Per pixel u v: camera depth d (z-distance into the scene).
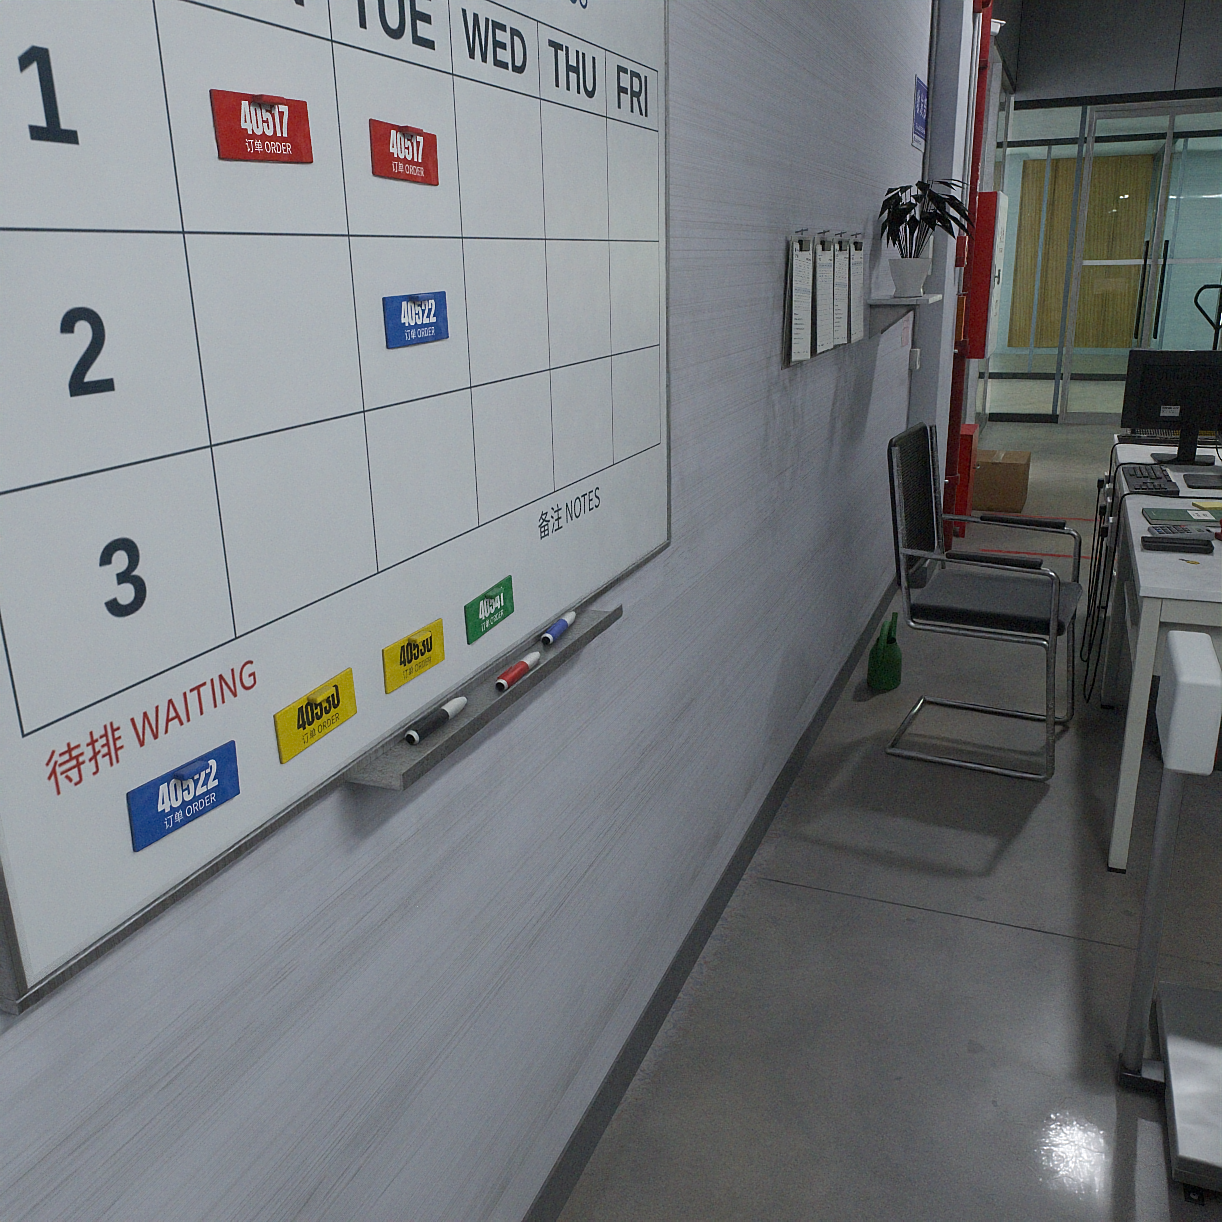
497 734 1.468
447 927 1.390
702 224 2.055
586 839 1.805
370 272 1.083
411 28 1.108
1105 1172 1.897
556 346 1.490
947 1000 2.342
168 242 0.840
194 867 0.932
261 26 0.911
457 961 1.424
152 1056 0.927
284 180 0.954
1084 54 9.190
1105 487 4.400
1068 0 9.123
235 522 0.938
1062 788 3.252
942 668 4.210
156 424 0.846
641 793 2.041
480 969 1.488
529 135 1.361
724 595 2.438
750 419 2.500
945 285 4.826
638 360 1.777
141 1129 0.923
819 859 2.899
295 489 1.008
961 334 5.294
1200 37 8.868
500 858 1.513
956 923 2.609
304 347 1.001
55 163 0.742
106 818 0.837
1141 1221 1.800
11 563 0.739
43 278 0.741
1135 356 4.003
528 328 1.408
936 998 2.349
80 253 0.767
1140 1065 2.059
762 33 2.299
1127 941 2.527
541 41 1.367
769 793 3.042
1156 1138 1.967
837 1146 1.965
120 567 0.827
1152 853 1.943
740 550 2.528
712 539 2.311
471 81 1.223
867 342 3.832
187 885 0.920
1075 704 3.850
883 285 4.032
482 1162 1.552
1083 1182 1.877
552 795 1.658
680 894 2.341
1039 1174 1.896
